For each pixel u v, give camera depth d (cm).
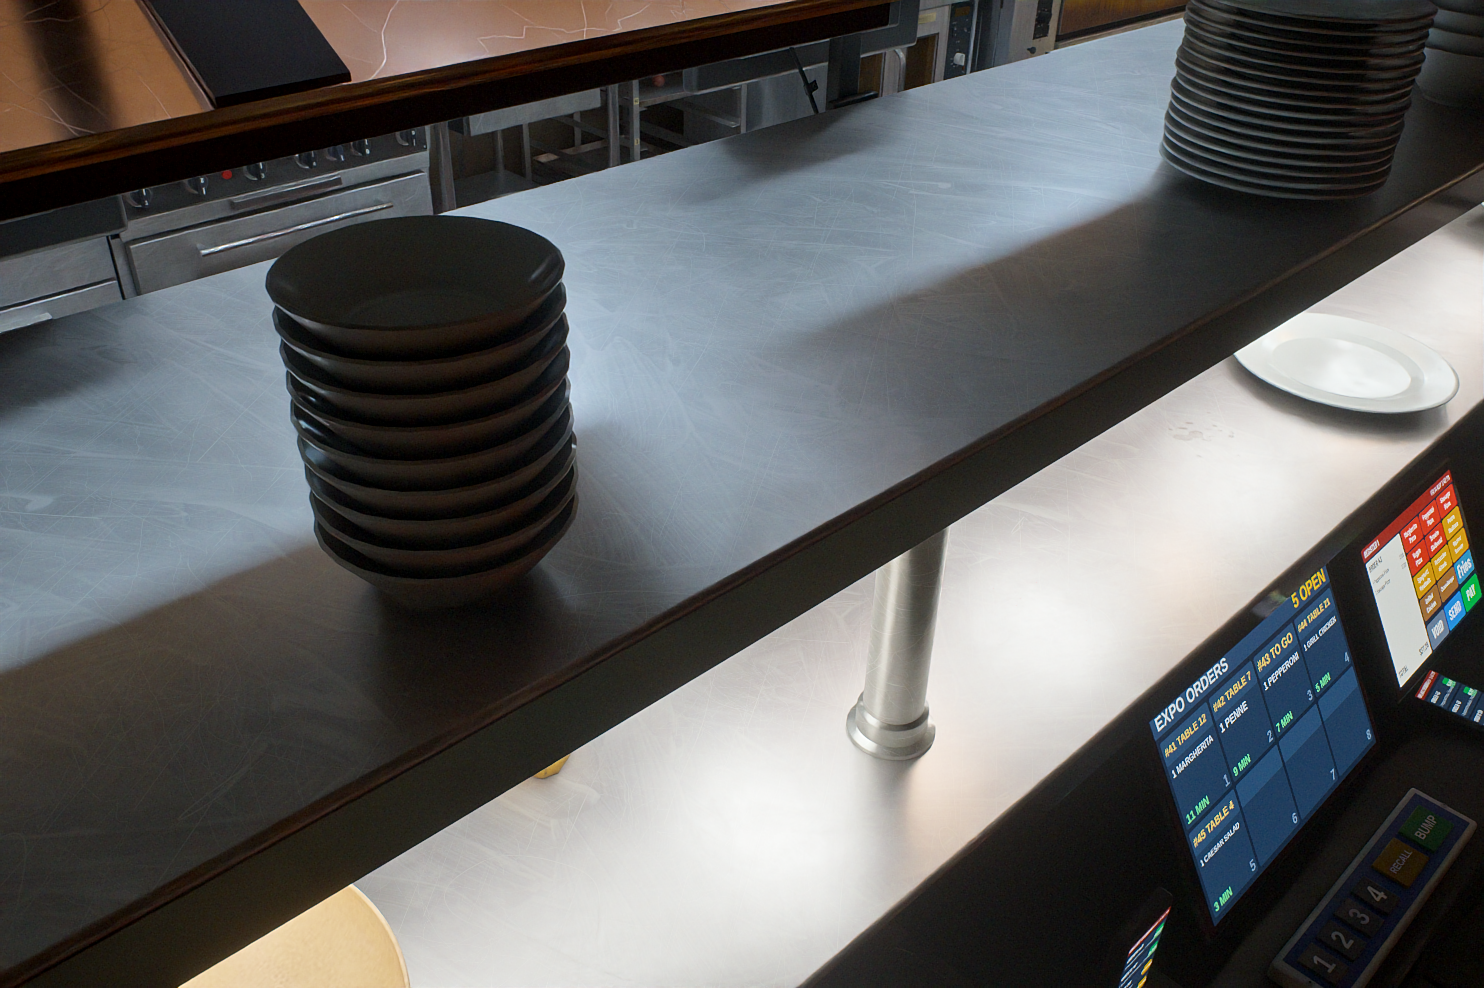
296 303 51.1
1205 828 118.3
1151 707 105.5
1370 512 131.3
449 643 55.9
